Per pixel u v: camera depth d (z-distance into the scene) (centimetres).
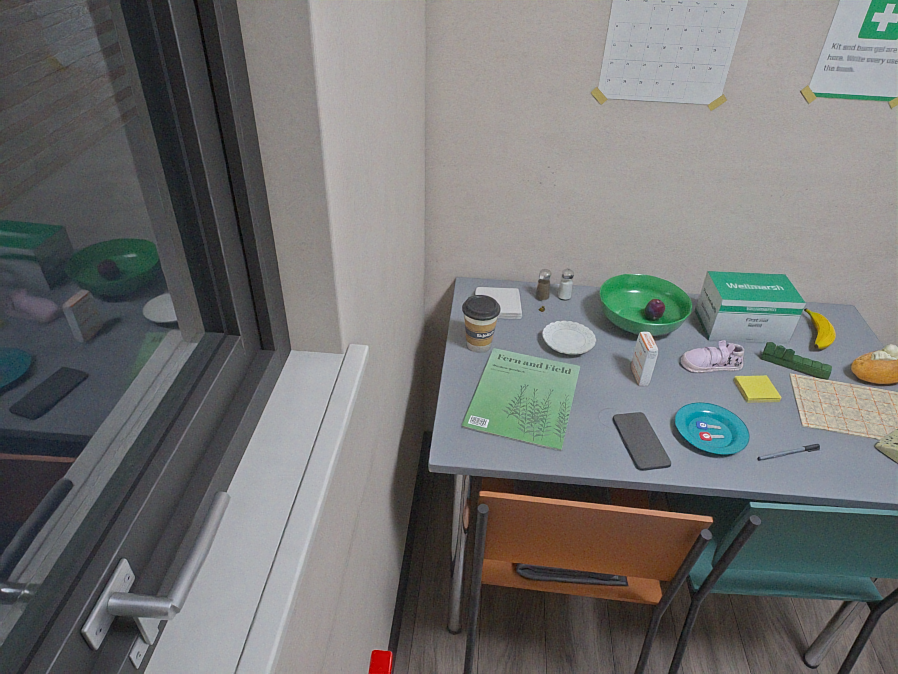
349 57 74.6
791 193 158.9
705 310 163.6
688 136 152.4
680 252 171.2
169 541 56.4
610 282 168.5
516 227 170.5
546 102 150.2
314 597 77.5
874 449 132.9
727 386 147.1
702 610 182.4
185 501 59.8
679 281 176.6
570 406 139.2
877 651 174.7
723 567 125.8
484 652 170.8
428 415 215.5
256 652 52.9
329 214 71.8
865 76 141.3
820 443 133.7
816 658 167.5
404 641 172.4
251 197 66.2
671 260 172.8
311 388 78.6
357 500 101.8
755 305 153.9
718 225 165.6
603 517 114.8
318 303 79.3
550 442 130.5
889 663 172.2
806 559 127.8
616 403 141.3
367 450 107.7
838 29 136.1
